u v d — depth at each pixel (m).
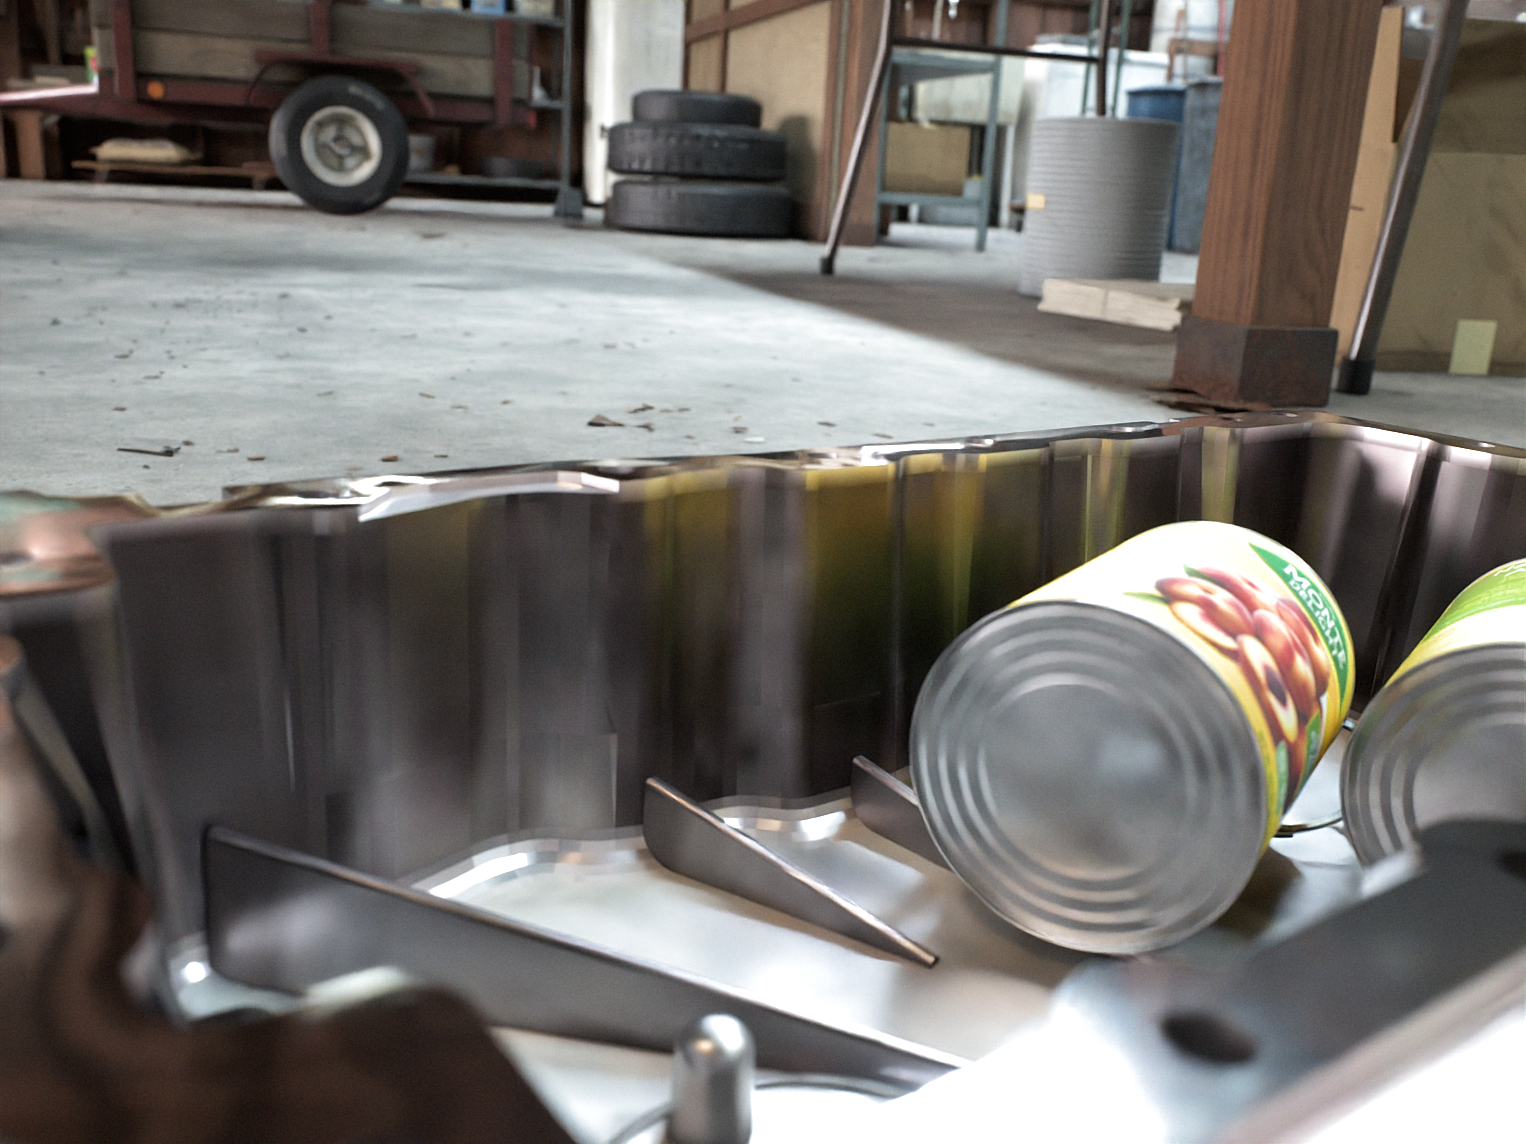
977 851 0.294
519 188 7.120
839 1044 0.248
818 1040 0.248
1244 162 1.167
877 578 0.344
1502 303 1.522
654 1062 0.251
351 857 0.283
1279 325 1.179
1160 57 7.184
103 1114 0.095
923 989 0.279
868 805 0.347
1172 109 5.157
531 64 4.319
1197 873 0.268
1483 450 0.408
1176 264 4.065
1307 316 1.185
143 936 0.117
